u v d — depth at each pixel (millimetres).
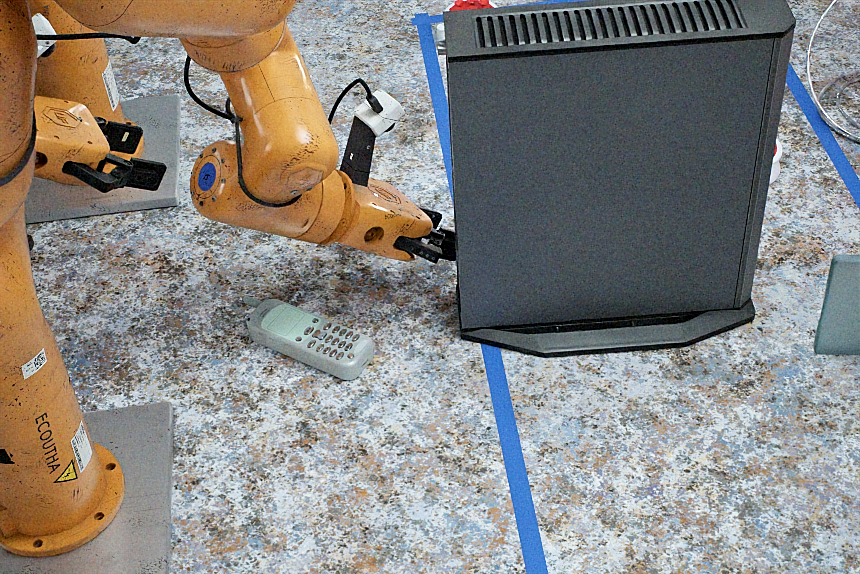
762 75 1101
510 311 1278
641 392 1237
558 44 1075
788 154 1487
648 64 1087
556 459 1184
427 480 1175
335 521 1147
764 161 1168
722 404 1221
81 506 1120
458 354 1286
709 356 1266
